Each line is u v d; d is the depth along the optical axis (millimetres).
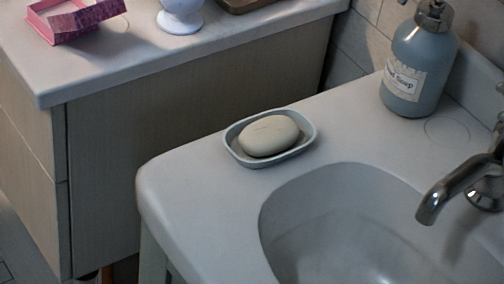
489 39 1008
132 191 1208
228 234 863
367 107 1029
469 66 1014
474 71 1010
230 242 856
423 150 986
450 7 958
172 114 1153
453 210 924
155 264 981
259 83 1221
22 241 1670
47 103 979
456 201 933
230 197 899
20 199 1287
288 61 1227
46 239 1236
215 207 887
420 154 980
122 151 1141
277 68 1223
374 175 969
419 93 990
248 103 1235
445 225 931
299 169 942
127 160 1159
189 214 876
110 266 1519
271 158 925
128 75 1027
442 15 944
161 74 1090
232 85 1188
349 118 1010
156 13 1097
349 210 1005
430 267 969
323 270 1013
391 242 1000
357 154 969
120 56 1027
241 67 1174
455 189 840
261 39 1161
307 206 977
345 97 1037
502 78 986
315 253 1014
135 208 1238
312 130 967
